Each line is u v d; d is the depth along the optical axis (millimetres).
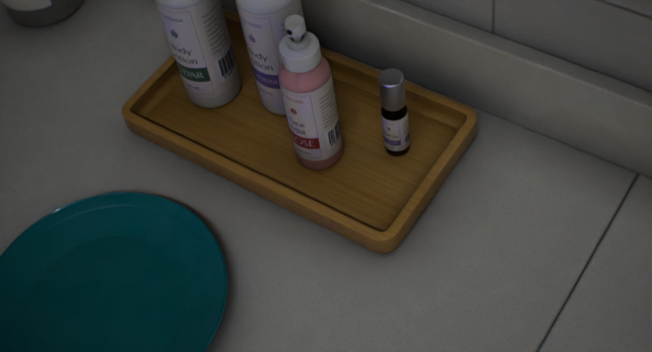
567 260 728
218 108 853
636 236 734
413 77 849
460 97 831
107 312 740
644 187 761
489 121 820
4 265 764
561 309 707
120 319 734
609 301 703
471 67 793
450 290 724
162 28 937
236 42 901
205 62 806
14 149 861
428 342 700
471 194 776
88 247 779
